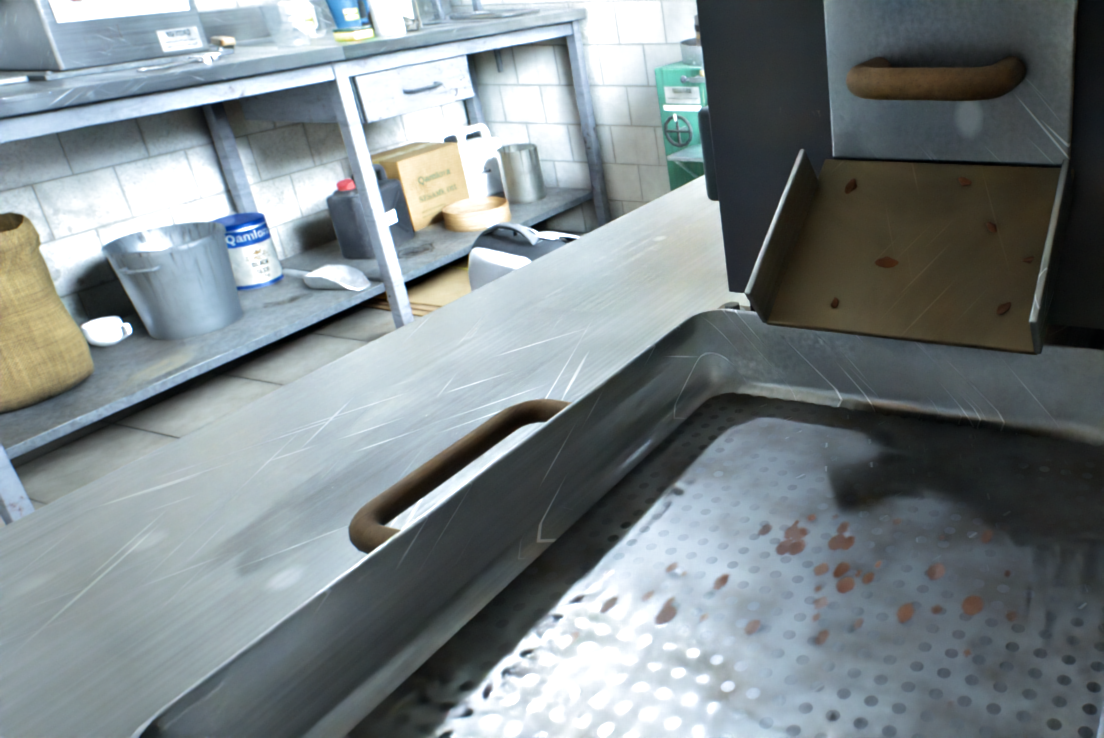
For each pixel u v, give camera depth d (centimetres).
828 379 42.7
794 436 40.2
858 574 31.3
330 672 26.0
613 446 38.0
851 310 38.3
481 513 31.1
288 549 35.1
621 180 354.8
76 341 207.9
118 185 251.2
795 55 42.8
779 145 44.9
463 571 30.6
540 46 344.1
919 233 39.6
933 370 40.4
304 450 42.1
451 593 30.2
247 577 33.6
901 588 30.6
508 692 27.2
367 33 255.8
